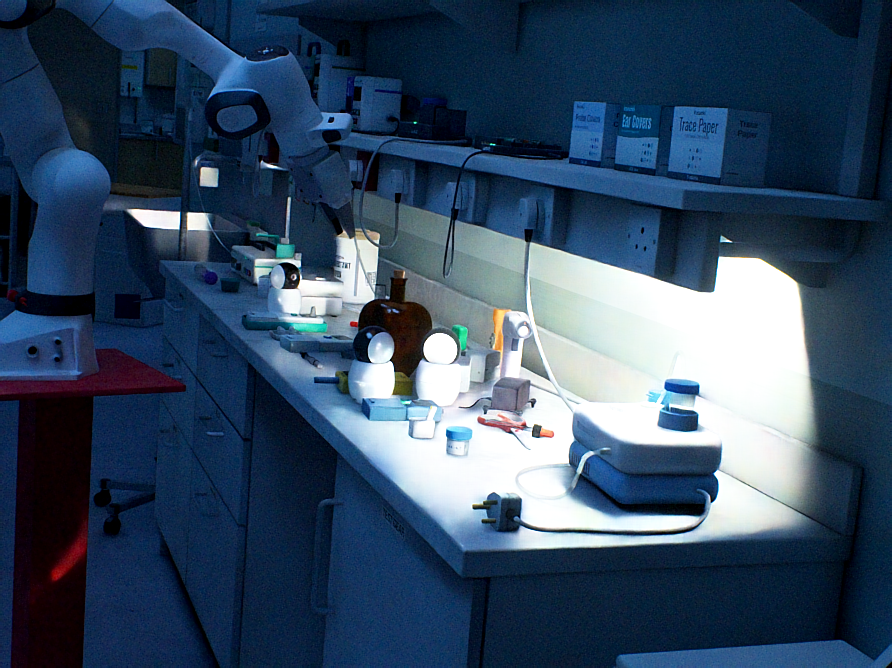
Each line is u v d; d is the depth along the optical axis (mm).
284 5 3551
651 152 1926
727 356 2031
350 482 2064
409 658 1781
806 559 1711
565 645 1624
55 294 2288
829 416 1791
